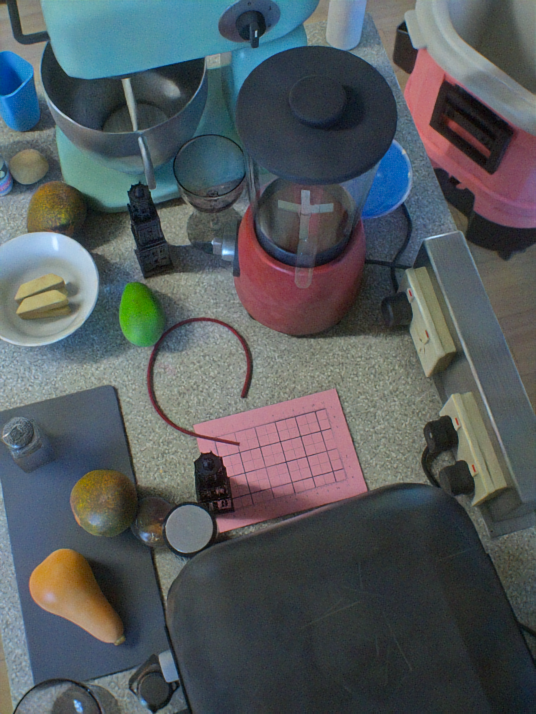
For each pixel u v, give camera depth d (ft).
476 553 2.359
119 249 3.811
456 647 2.229
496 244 6.557
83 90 3.817
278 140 2.594
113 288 3.739
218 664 2.215
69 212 3.618
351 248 3.248
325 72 2.689
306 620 2.252
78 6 2.899
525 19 6.025
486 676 2.204
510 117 5.110
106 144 3.385
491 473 3.116
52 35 2.996
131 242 3.824
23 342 3.423
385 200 3.839
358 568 2.303
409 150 4.021
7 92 3.995
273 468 3.438
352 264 3.303
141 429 3.502
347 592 2.279
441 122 5.761
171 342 3.647
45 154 3.994
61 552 3.132
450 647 2.229
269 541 2.368
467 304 3.279
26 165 3.822
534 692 2.223
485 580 2.327
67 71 3.164
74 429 3.484
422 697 2.182
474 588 2.292
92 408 3.518
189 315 3.694
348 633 2.240
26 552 3.297
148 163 3.343
